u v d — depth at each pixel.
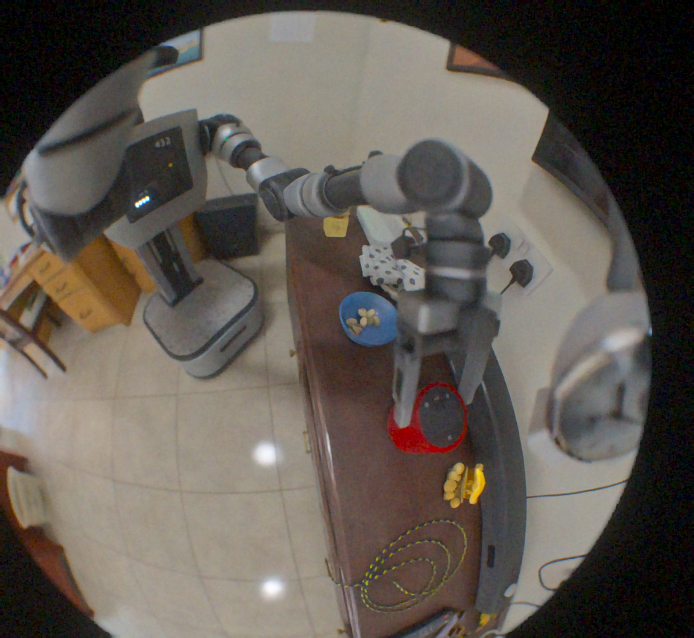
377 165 0.135
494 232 0.274
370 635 0.104
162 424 0.751
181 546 0.514
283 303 1.060
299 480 0.707
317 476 0.507
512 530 0.138
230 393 0.841
